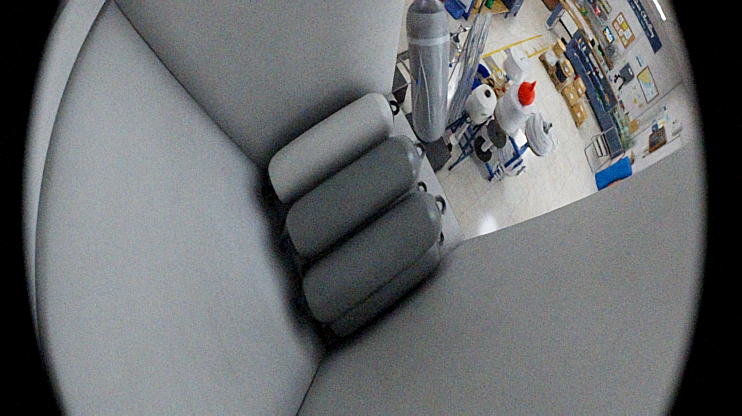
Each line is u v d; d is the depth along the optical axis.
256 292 0.271
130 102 0.101
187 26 0.160
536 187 2.665
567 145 2.843
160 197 0.135
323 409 0.201
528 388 0.073
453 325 0.205
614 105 2.308
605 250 0.081
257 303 0.261
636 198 0.066
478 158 2.548
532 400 0.065
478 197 2.624
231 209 0.287
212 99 0.273
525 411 0.064
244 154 0.427
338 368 0.303
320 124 0.403
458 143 2.655
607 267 0.071
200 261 0.173
